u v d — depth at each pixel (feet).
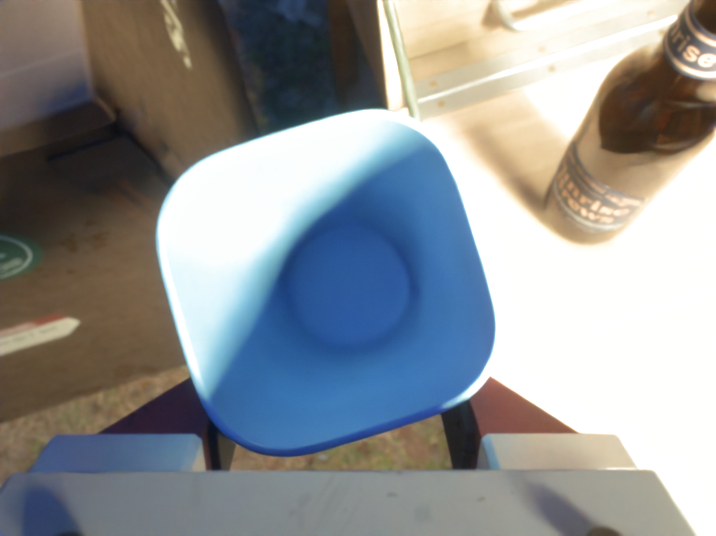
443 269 0.480
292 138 0.371
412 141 0.388
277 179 0.443
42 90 0.935
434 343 0.491
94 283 1.781
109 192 1.332
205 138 1.932
